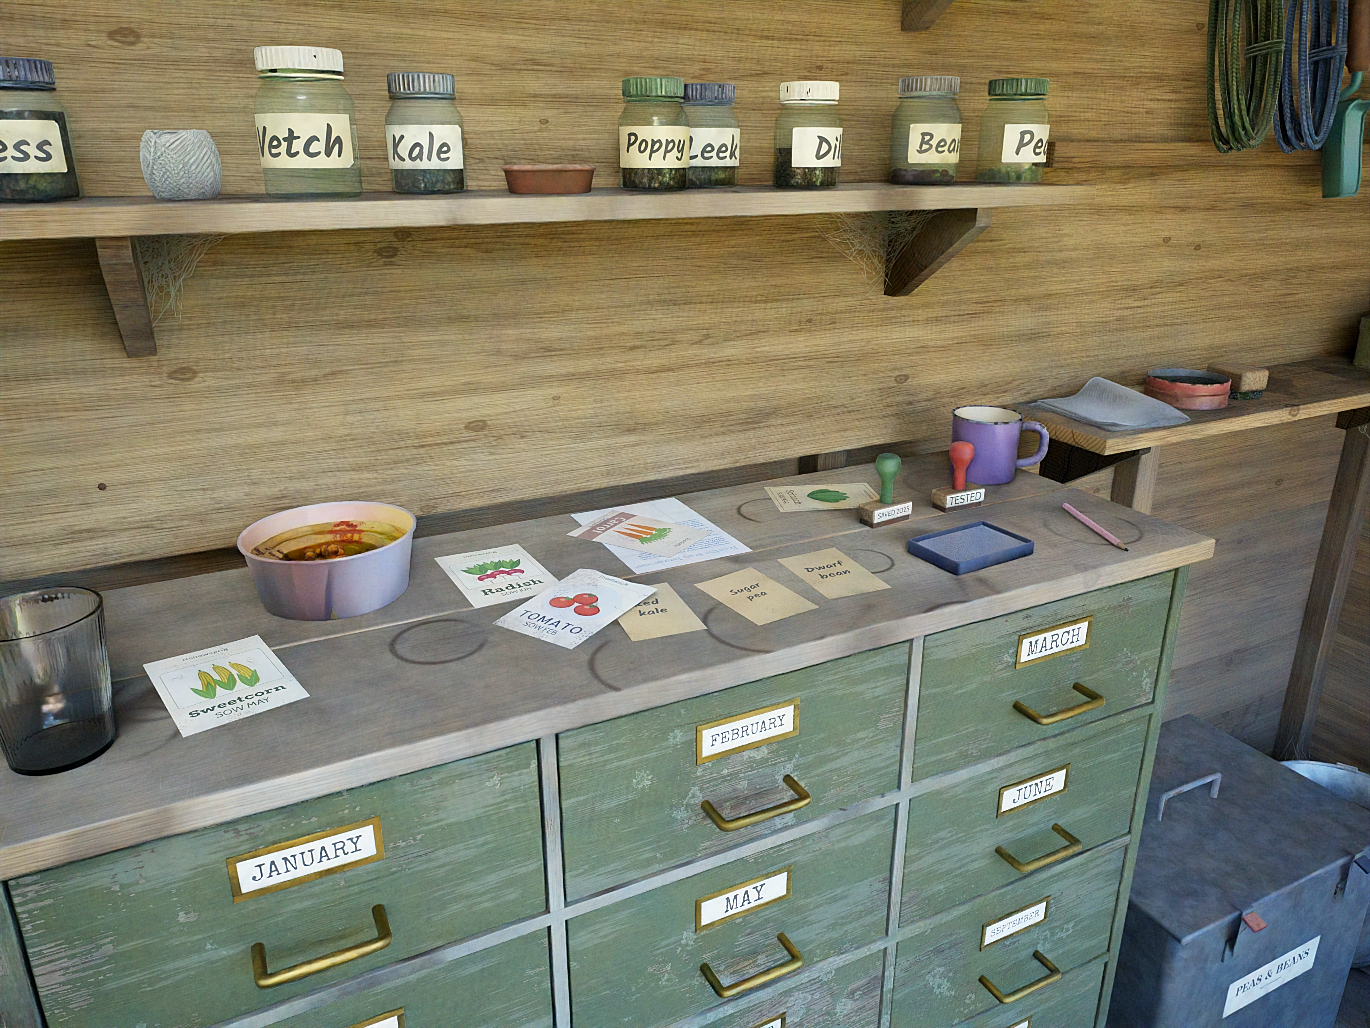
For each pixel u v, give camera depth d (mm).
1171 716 1849
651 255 1038
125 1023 643
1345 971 1507
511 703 706
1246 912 1273
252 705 699
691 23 984
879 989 1000
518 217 786
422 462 993
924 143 1013
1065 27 1194
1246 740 2000
